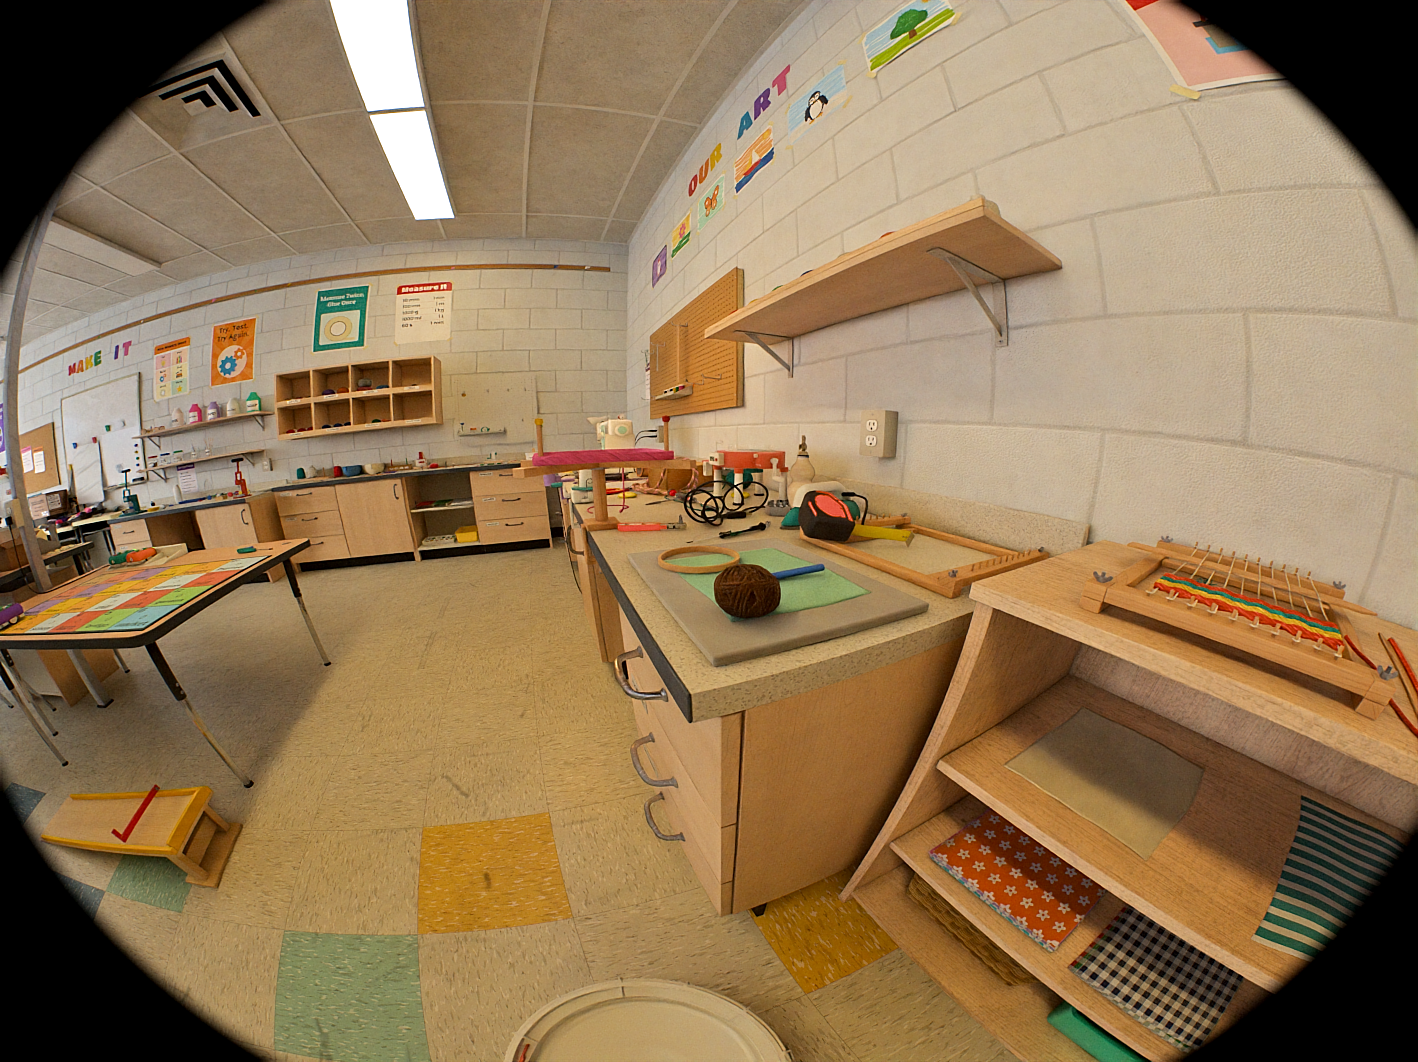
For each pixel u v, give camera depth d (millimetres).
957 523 682
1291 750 173
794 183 904
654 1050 159
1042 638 387
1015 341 538
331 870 426
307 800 586
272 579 1949
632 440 1813
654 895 546
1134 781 266
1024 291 491
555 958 378
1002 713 412
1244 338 233
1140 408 389
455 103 840
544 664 1401
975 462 666
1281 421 221
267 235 1297
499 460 2811
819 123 721
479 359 2636
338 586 2006
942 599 413
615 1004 222
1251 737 229
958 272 481
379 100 636
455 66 608
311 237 1554
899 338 762
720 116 1149
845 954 400
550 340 2803
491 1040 180
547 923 452
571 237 2520
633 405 2989
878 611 366
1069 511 518
